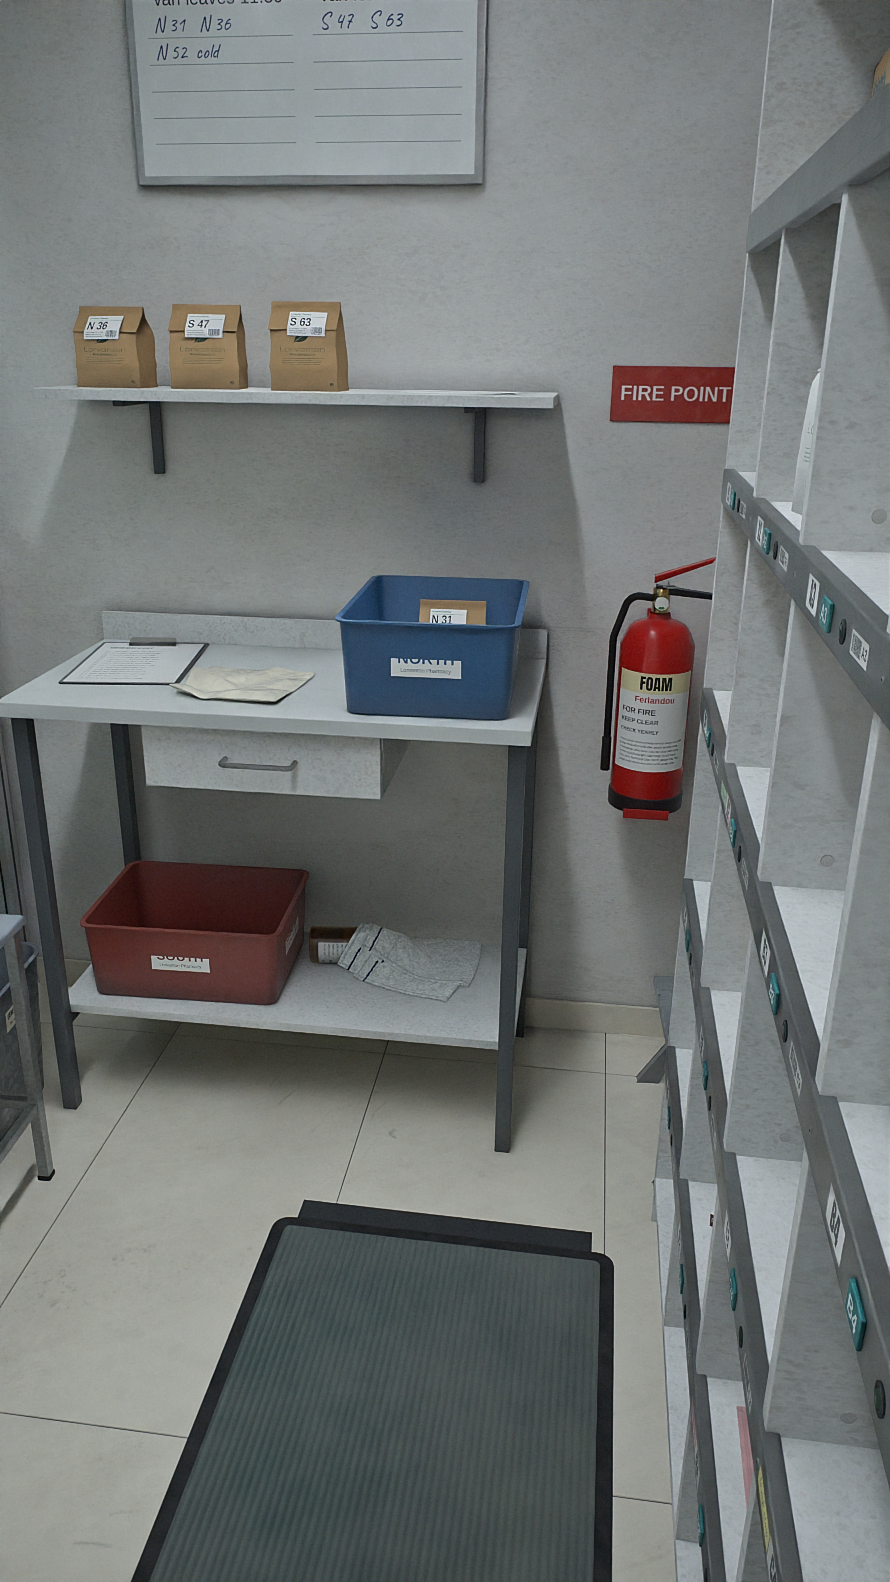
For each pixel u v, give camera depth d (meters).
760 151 1.445
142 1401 1.717
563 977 2.628
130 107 2.087
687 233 2.037
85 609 2.459
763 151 1.444
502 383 2.173
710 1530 1.145
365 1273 1.950
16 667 2.532
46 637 2.495
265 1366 1.770
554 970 2.624
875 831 0.700
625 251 2.061
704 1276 1.464
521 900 2.503
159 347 2.236
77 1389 1.735
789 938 0.988
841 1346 0.850
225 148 2.077
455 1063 2.536
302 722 1.946
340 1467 1.612
